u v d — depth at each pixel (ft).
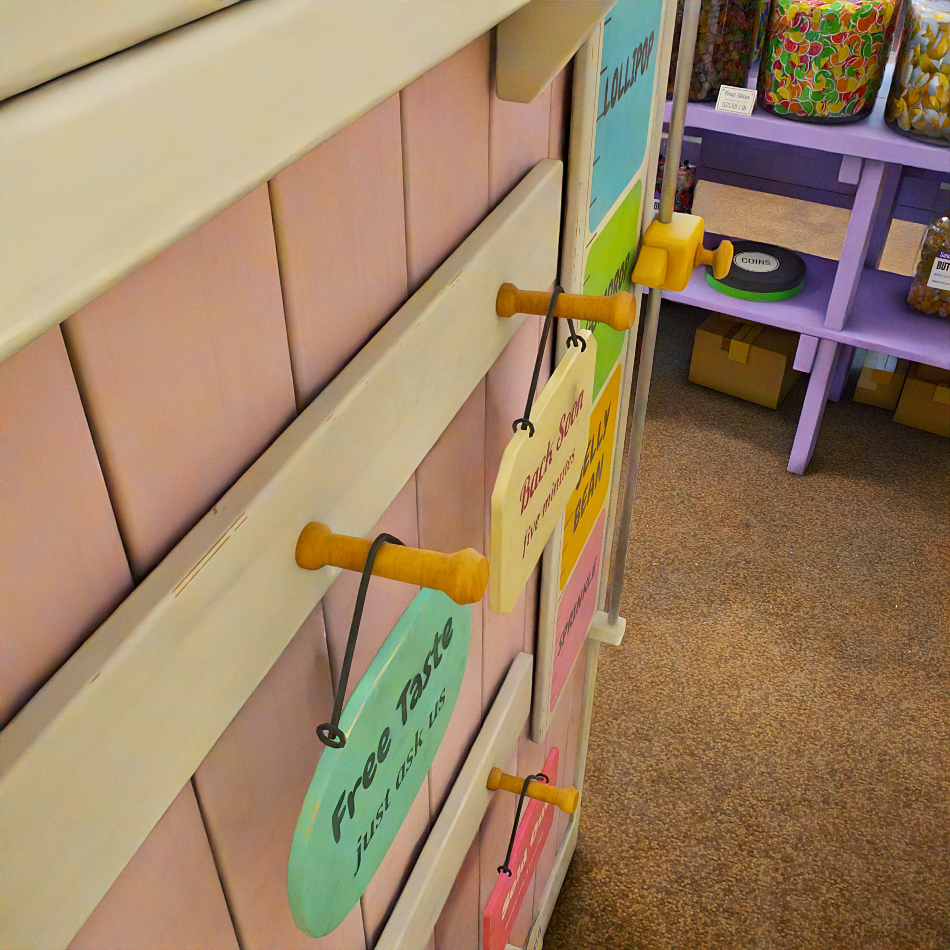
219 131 0.345
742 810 5.298
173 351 0.975
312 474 1.189
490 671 2.553
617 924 4.806
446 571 1.127
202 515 1.095
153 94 0.309
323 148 1.152
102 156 0.295
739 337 8.116
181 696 1.026
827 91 5.973
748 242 7.549
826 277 7.410
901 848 5.129
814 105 6.029
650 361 3.071
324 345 1.270
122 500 0.961
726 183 8.929
